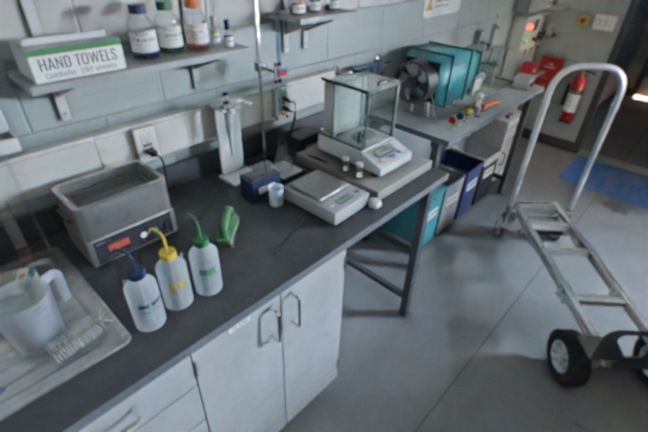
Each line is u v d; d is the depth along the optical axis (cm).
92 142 125.6
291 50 174.2
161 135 141.2
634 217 313.2
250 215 143.3
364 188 155.1
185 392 109.1
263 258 125.0
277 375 142.2
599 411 183.7
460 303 234.7
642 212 319.3
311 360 157.0
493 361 203.5
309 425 174.4
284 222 140.6
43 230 128.1
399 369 198.1
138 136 133.3
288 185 149.7
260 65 150.6
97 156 128.4
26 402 85.2
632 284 252.2
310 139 184.7
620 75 218.1
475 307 232.5
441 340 212.9
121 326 101.9
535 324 223.7
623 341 216.2
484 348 209.7
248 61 160.7
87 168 127.6
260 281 116.9
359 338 212.3
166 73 138.8
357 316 224.4
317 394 174.7
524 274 256.5
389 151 163.2
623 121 478.1
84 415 83.7
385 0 205.1
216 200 150.4
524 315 228.8
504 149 333.5
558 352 196.0
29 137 117.2
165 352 96.6
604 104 525.1
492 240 284.0
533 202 275.5
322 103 202.1
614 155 402.0
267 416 149.2
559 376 189.8
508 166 320.3
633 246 283.5
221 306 108.8
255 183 146.7
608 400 188.2
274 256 125.9
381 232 264.6
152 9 127.3
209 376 113.9
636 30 484.9
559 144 409.6
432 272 255.3
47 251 124.1
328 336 159.3
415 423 176.6
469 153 329.7
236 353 118.9
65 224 122.1
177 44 123.2
